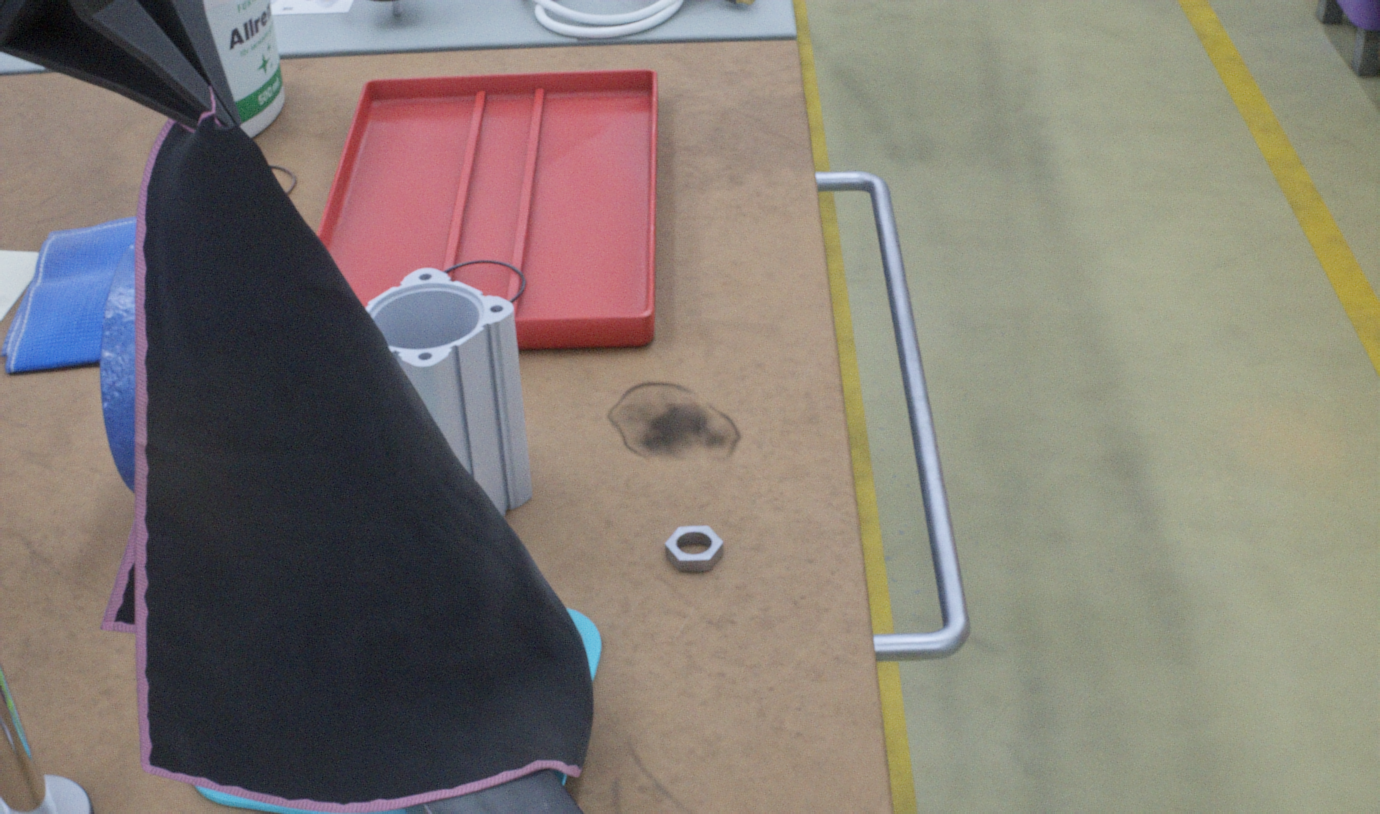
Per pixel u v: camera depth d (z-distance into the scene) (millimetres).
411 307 866
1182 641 2040
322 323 619
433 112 1233
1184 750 1905
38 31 579
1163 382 2441
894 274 1166
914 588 2130
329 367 626
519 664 732
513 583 713
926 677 2012
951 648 900
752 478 913
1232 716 1942
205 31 577
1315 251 2697
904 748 1927
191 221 595
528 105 1236
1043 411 2398
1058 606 2096
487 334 838
